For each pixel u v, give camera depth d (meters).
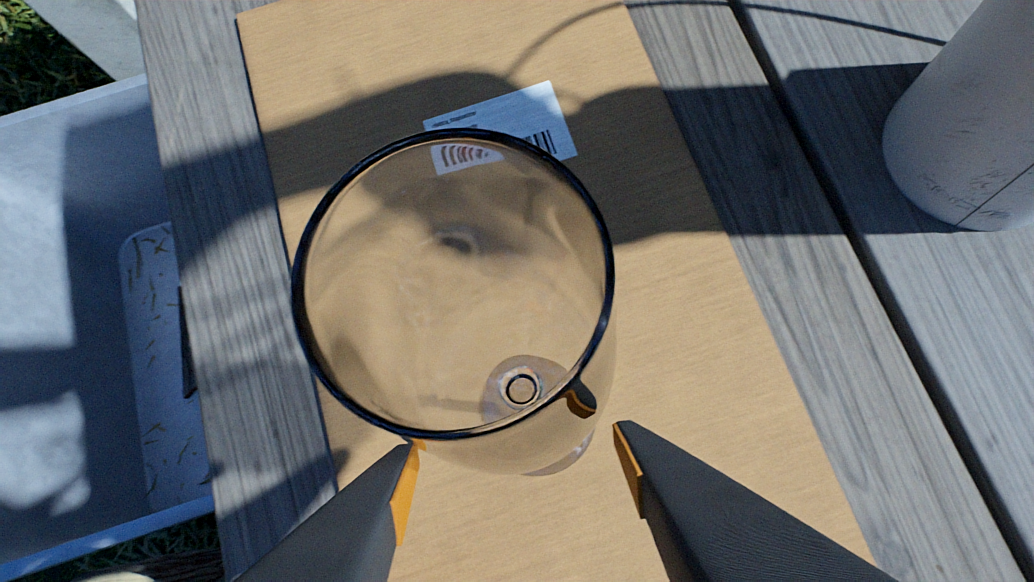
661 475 0.133
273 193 0.356
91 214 0.918
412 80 0.365
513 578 0.286
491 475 0.299
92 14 0.740
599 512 0.291
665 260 0.323
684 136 0.347
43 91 1.117
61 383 0.795
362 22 0.379
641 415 0.302
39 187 0.843
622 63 0.358
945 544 0.281
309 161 0.355
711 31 0.364
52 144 0.791
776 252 0.324
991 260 0.315
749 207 0.332
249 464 0.314
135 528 0.606
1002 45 0.244
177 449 0.885
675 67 0.360
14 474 0.696
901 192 0.328
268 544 0.302
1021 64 0.238
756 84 0.353
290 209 0.347
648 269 0.322
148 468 0.880
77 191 0.874
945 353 0.304
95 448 0.811
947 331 0.307
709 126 0.347
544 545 0.289
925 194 0.315
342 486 0.303
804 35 0.359
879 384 0.302
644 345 0.311
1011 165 0.269
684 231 0.326
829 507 0.284
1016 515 0.282
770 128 0.344
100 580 0.460
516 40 0.367
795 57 0.355
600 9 0.369
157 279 0.961
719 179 0.338
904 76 0.347
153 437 0.892
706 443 0.296
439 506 0.297
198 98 0.378
